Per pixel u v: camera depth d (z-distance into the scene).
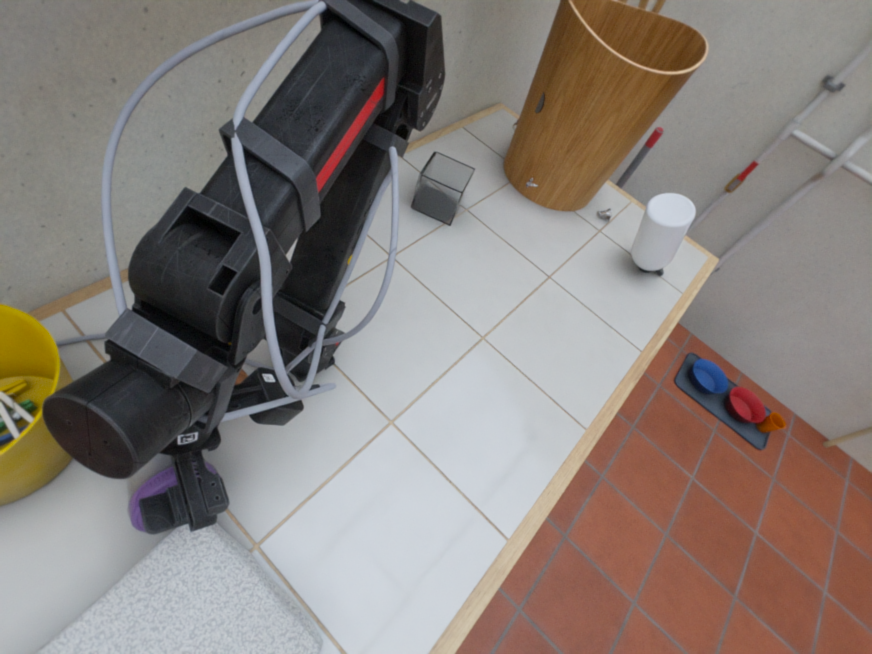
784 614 1.335
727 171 1.503
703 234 1.663
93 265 0.559
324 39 0.301
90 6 0.385
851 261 1.412
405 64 0.344
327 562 0.462
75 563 0.413
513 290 0.738
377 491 0.513
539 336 0.698
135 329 0.255
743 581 1.360
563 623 1.177
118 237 0.558
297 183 0.273
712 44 1.351
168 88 0.480
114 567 0.418
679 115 1.508
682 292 0.842
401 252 0.724
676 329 1.900
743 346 1.792
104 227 0.298
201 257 0.252
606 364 0.700
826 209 1.384
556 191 0.845
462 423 0.585
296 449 0.516
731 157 1.475
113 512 0.441
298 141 0.280
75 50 0.398
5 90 0.381
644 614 1.238
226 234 0.285
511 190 0.887
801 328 1.614
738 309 1.726
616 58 0.636
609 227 0.898
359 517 0.493
